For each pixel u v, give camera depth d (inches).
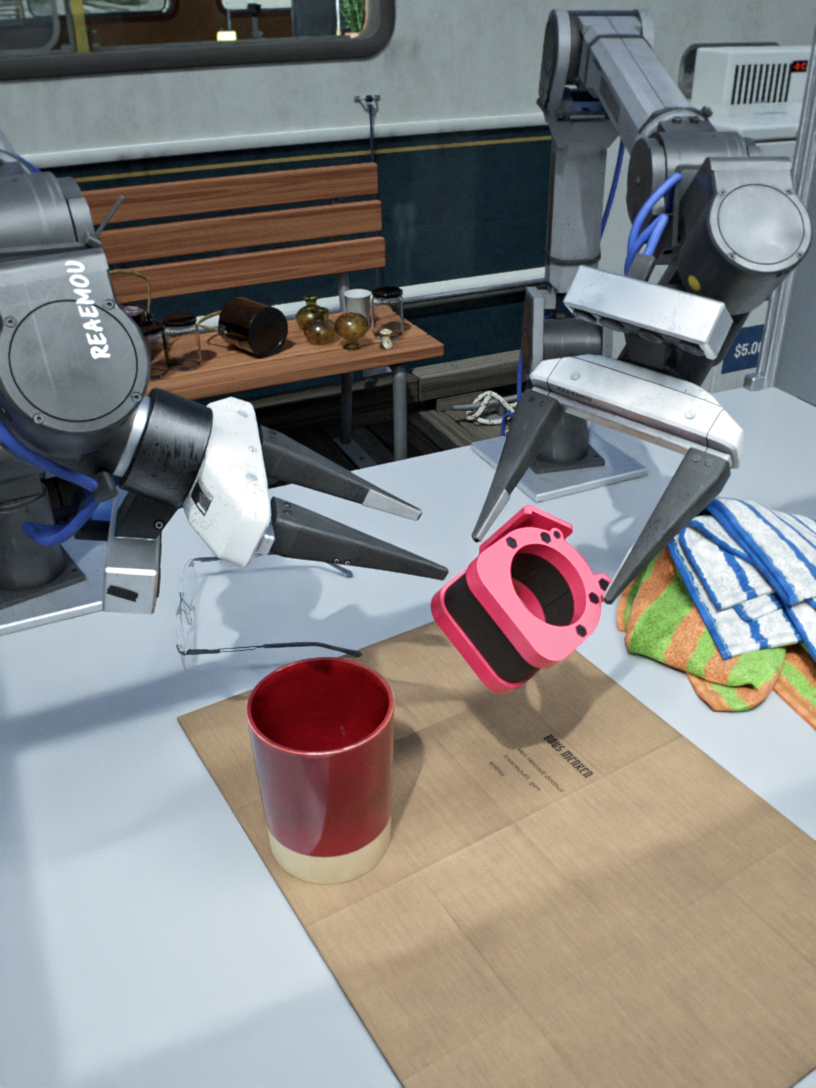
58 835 23.49
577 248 35.55
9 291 13.95
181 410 17.55
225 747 25.95
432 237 132.71
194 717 27.02
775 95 117.37
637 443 42.56
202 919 21.35
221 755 25.69
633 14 30.41
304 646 28.40
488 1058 18.29
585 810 23.81
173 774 25.30
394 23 116.52
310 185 102.14
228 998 19.64
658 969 19.90
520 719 26.77
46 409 14.05
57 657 29.73
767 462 40.79
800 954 20.10
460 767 25.19
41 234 16.31
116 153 110.00
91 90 106.31
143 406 17.43
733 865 22.22
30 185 16.43
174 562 34.48
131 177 112.58
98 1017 19.26
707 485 20.58
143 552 18.04
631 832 23.16
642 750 25.62
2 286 13.92
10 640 30.52
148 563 17.73
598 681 28.15
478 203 133.16
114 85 107.06
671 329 19.93
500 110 127.94
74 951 20.62
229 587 33.02
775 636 27.89
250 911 21.53
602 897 21.53
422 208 130.03
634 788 24.42
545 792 24.37
